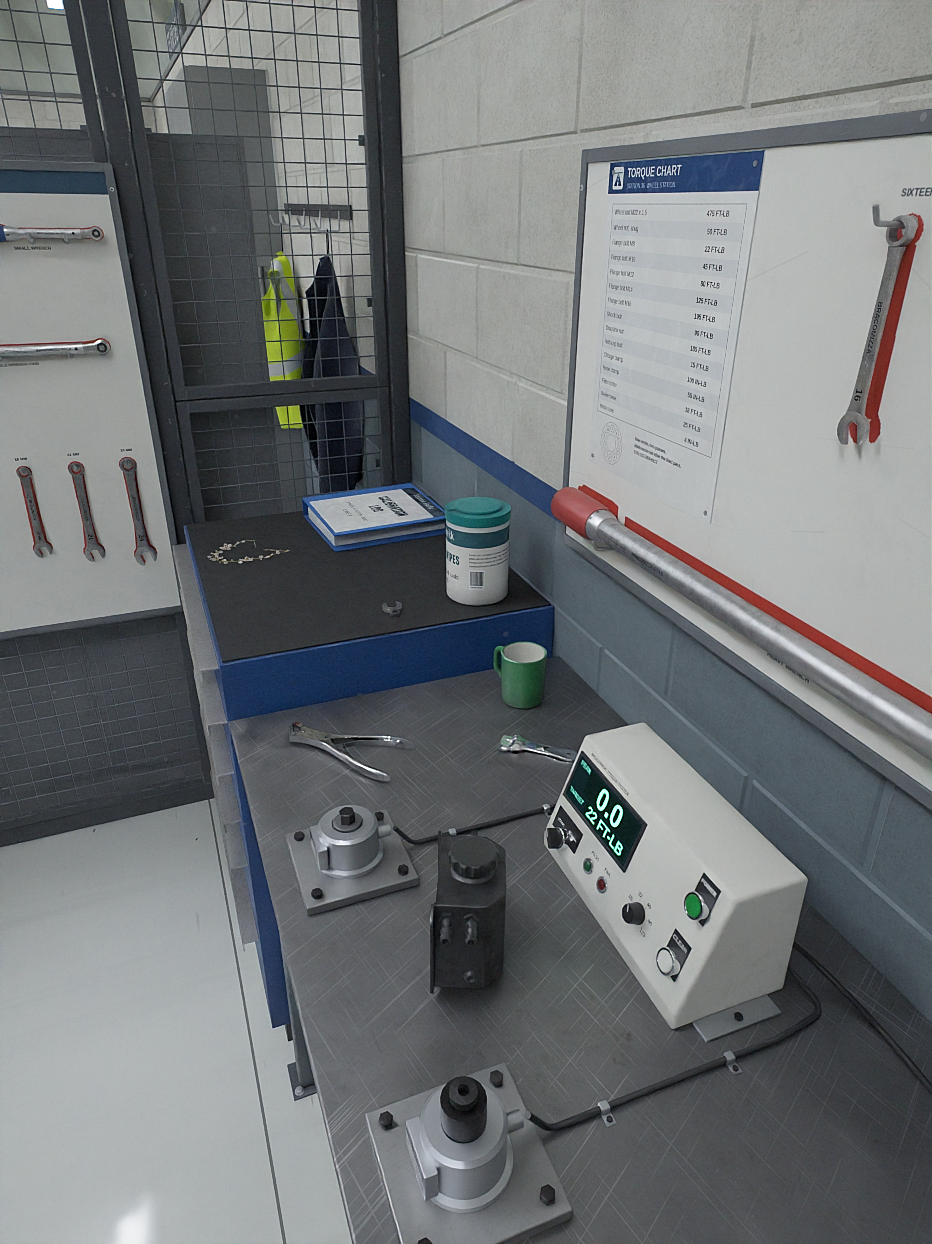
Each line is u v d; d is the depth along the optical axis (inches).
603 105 48.59
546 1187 29.77
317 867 44.16
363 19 75.89
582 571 60.15
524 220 59.85
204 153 80.35
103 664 97.65
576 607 61.97
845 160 32.55
